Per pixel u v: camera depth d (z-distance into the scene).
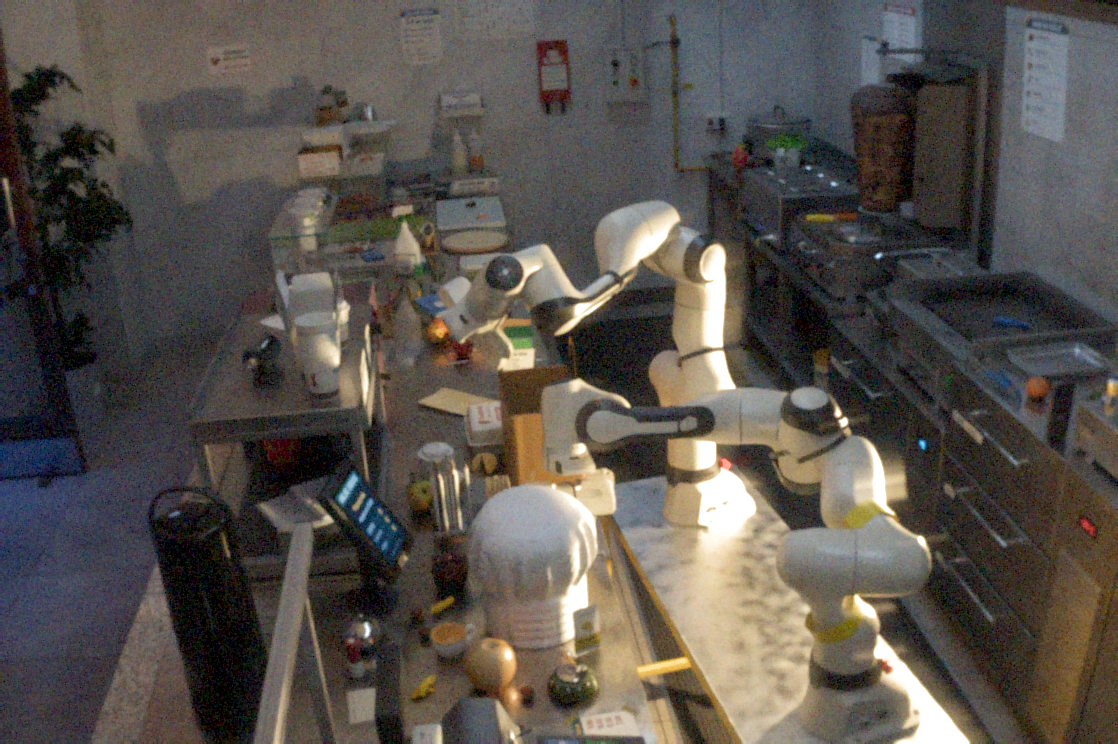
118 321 5.571
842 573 1.683
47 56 4.993
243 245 5.931
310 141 4.612
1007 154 3.884
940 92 3.978
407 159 5.856
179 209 5.807
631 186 6.059
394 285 3.991
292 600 1.202
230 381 2.220
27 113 4.671
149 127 5.612
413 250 4.052
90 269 5.443
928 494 3.309
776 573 2.298
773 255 4.775
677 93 5.841
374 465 2.552
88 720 3.079
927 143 4.062
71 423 4.537
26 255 4.227
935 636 3.283
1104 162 3.237
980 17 3.927
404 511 2.434
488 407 2.758
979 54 3.983
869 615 1.755
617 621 2.007
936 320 3.498
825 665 1.771
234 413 2.066
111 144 4.831
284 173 5.804
